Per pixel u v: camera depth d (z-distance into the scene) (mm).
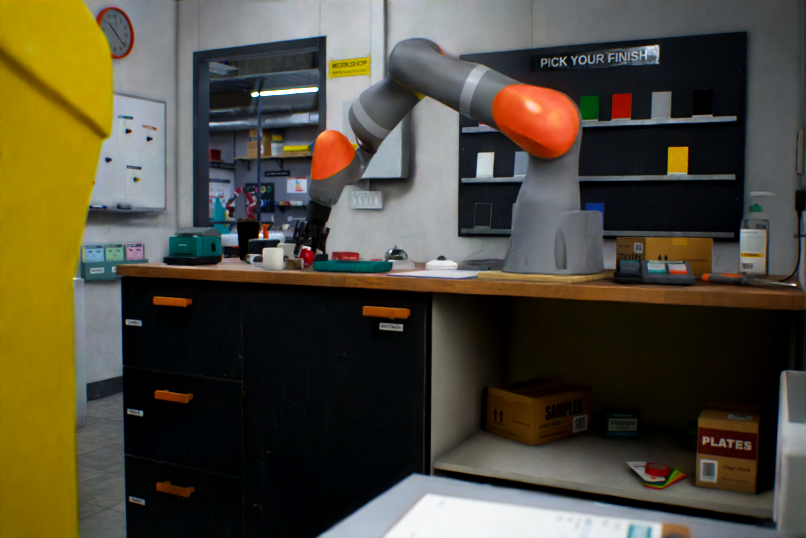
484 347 2415
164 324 2432
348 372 2140
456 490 1039
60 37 746
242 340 2301
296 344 2213
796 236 3151
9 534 621
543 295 1866
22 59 615
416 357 2046
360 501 2143
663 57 3986
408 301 2049
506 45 4375
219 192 16719
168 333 2426
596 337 2459
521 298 2564
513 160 4372
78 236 913
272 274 2214
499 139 4403
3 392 613
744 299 1665
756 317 2246
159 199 5318
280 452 2255
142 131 5151
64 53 765
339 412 2159
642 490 1846
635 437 2305
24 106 677
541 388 2341
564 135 1931
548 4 4257
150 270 2421
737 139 3846
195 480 2406
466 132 4468
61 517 885
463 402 2267
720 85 3869
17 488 647
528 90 1960
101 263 4837
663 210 4023
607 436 2304
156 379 2458
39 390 726
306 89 14357
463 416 2271
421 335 2037
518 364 2578
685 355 2340
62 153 828
